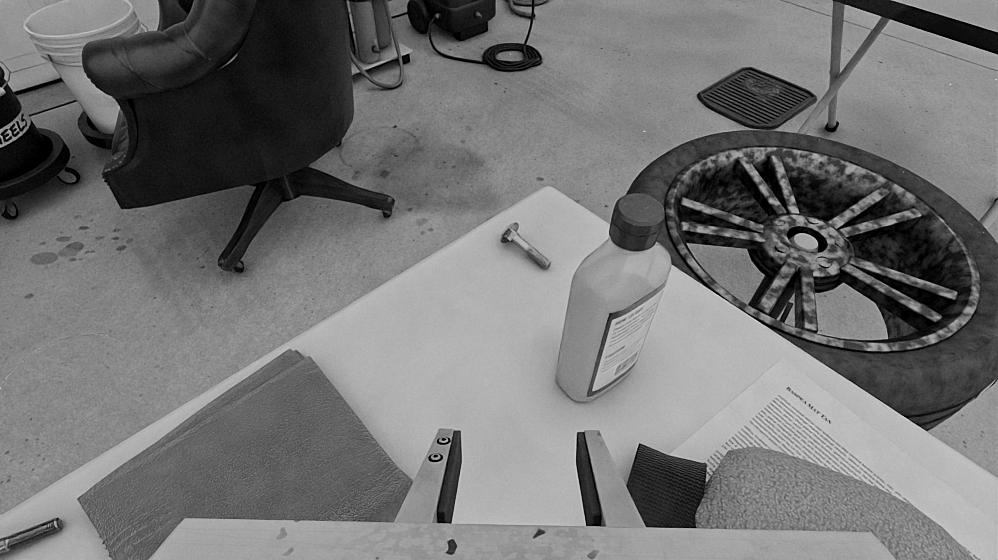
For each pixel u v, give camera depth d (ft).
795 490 1.322
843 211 3.202
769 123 6.997
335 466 1.424
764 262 3.073
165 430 1.538
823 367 1.703
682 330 1.791
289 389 1.572
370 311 1.831
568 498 1.422
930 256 3.053
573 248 2.041
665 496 1.341
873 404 1.615
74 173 5.967
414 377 1.662
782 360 1.715
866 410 1.601
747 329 1.796
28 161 5.535
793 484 1.334
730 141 3.552
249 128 4.057
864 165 3.417
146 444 1.510
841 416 1.587
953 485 1.455
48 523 1.333
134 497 1.363
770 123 6.997
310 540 0.251
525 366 1.692
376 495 1.356
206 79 3.707
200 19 3.379
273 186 5.394
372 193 5.483
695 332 1.786
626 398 1.620
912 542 1.245
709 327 1.800
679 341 1.761
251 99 3.918
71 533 1.353
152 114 3.732
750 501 1.299
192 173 4.138
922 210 3.147
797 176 3.554
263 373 1.622
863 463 1.492
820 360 2.404
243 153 4.179
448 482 0.407
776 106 7.245
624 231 1.175
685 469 1.396
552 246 2.047
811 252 3.040
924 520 1.297
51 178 5.650
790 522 1.264
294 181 5.549
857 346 2.480
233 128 4.011
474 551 0.244
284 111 4.120
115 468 1.464
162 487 1.383
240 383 1.599
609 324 1.306
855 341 2.496
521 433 1.543
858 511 1.291
